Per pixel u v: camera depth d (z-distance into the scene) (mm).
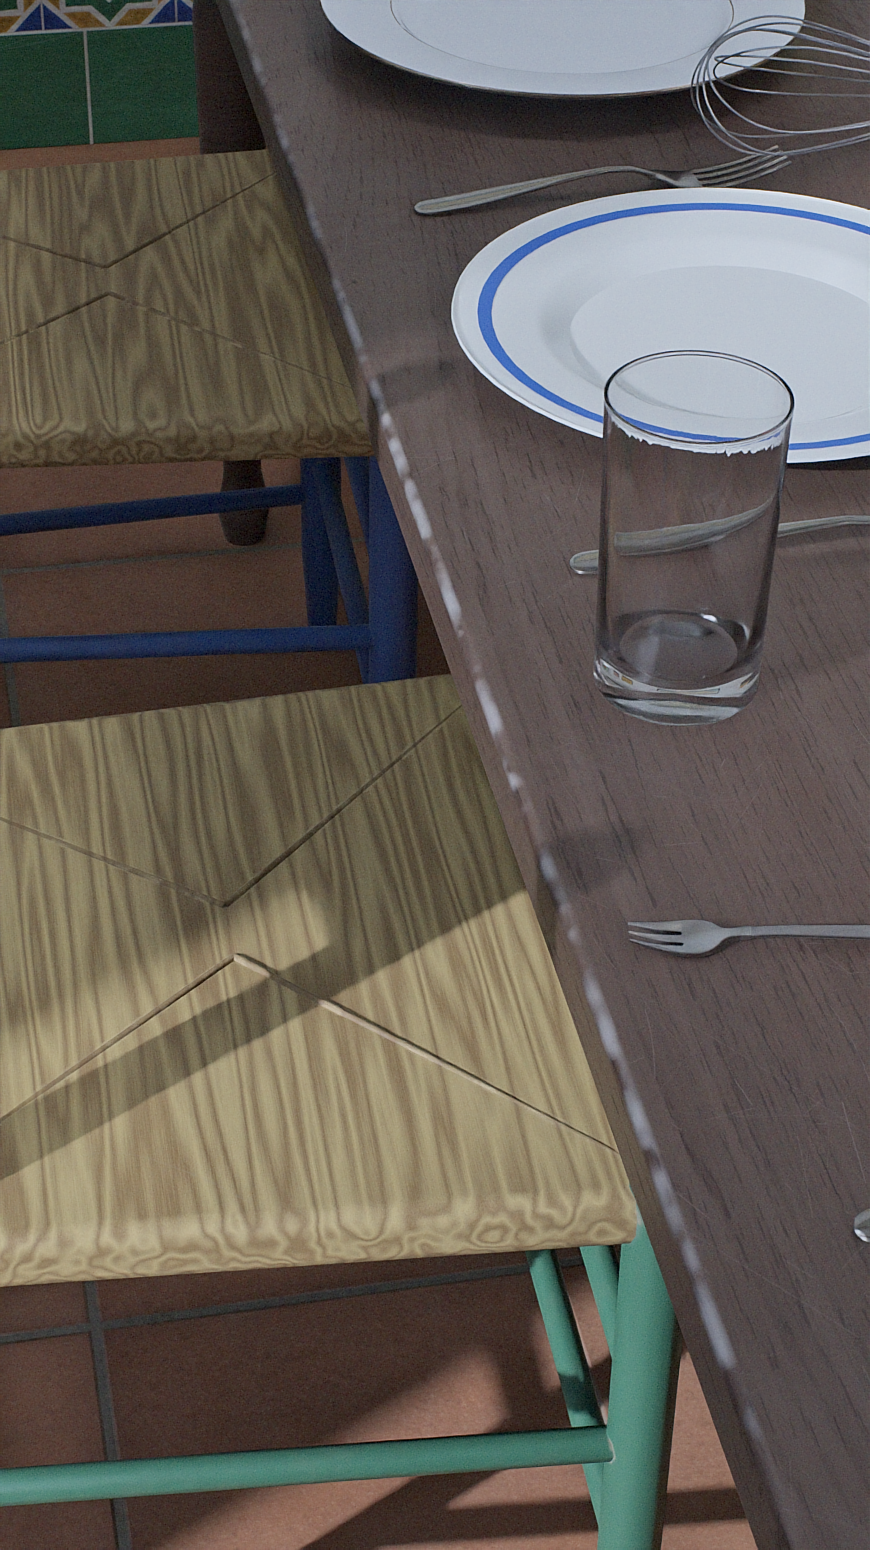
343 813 1487
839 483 1186
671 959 937
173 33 3154
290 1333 1788
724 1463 1710
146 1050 1337
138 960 1389
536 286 1292
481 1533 1665
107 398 1838
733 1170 858
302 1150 1285
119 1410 1735
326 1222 1254
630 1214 1269
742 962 936
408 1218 1258
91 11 3123
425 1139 1292
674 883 969
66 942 1399
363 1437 1722
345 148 1445
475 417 1225
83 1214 1250
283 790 1502
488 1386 1756
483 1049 1342
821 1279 823
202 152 2311
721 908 959
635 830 993
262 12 1589
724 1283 821
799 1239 836
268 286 1969
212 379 1861
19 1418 1729
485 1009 1364
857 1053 901
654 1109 879
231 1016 1357
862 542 1148
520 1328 1794
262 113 1513
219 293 1959
